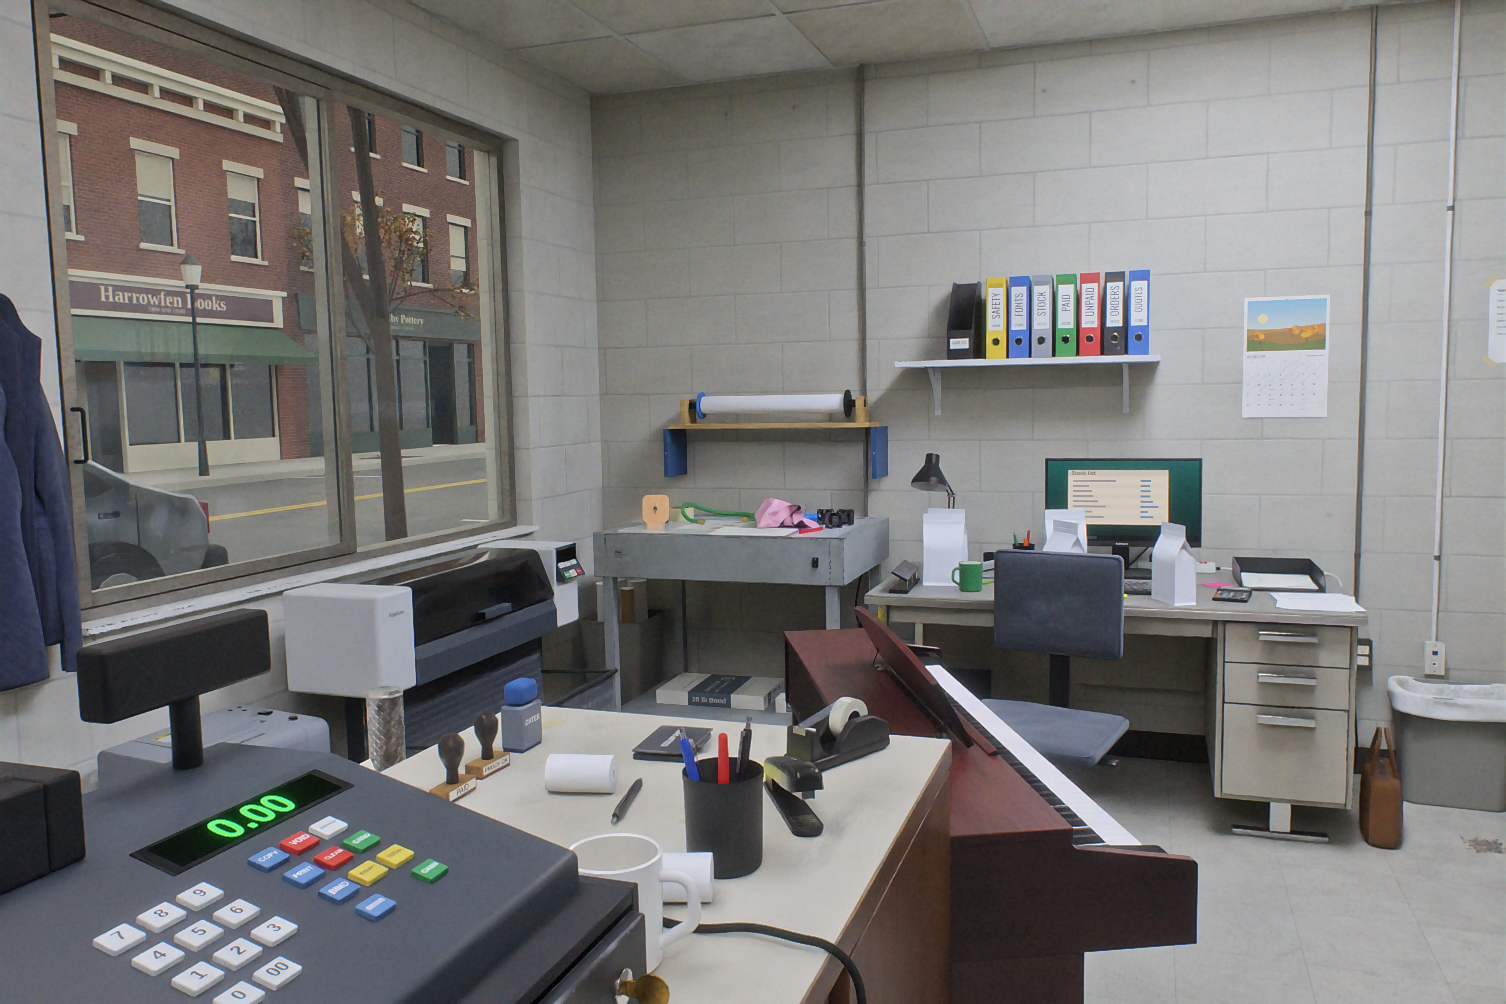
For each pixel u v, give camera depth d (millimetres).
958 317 4415
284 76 3215
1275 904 3099
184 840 744
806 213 4588
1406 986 2667
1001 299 4120
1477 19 3784
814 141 4550
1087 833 1785
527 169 4373
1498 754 3695
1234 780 3511
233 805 801
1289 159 4005
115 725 2661
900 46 4242
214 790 826
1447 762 3757
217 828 766
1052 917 1606
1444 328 3882
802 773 1205
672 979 916
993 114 4316
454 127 3990
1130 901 1617
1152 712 4334
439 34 3826
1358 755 4111
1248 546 4168
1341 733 3400
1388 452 3991
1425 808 3775
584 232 4816
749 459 4768
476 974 718
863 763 1439
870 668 2531
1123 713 4370
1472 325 3872
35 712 2470
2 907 643
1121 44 4147
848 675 2472
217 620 898
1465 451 3914
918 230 4449
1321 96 3954
